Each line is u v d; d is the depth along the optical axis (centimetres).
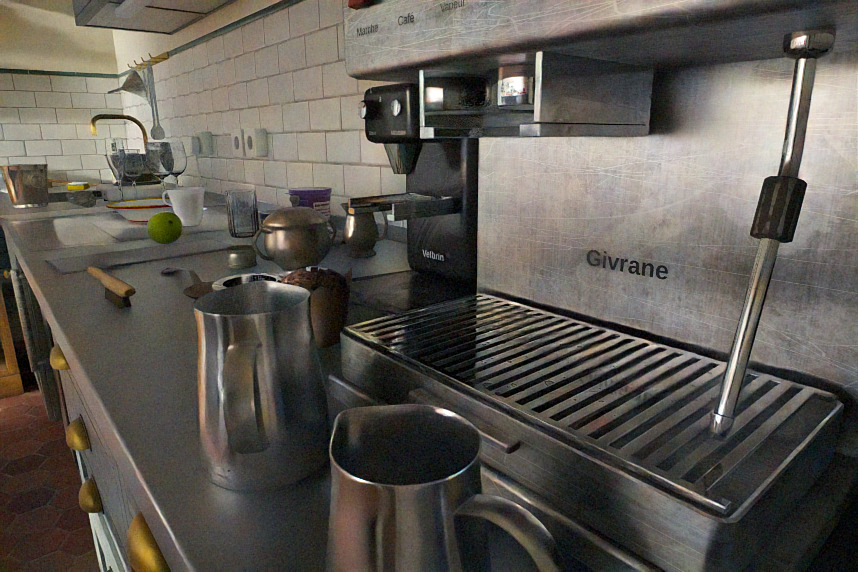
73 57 265.0
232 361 28.1
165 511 31.2
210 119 187.4
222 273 87.5
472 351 35.4
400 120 59.7
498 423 28.2
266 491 33.0
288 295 37.3
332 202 133.7
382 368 35.9
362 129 118.8
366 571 19.3
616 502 23.3
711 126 32.0
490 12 26.7
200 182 192.3
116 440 40.2
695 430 25.3
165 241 111.4
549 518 26.1
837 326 28.8
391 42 32.9
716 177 32.3
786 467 23.1
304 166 141.5
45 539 156.5
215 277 85.0
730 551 20.3
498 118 37.4
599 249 39.3
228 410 27.3
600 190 38.4
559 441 25.3
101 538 104.4
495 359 33.7
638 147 35.7
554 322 40.6
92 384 47.8
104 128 278.8
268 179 159.6
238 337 31.1
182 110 208.7
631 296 38.0
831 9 17.6
